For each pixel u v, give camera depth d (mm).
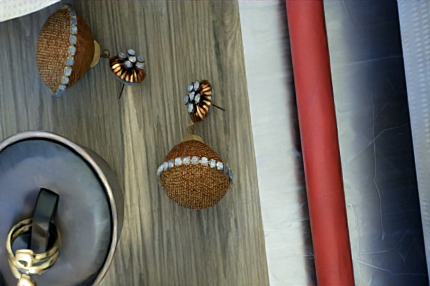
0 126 398
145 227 398
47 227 337
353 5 400
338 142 374
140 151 398
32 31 398
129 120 398
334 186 368
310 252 400
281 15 400
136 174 398
